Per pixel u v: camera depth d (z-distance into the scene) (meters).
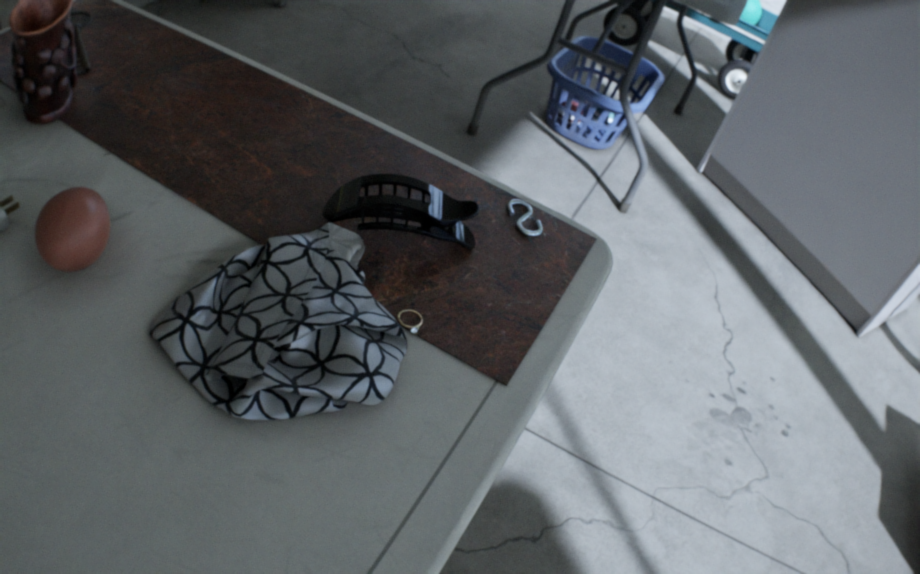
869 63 1.722
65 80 0.580
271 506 0.406
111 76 0.669
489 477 0.465
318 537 0.400
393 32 2.507
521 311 0.580
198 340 0.469
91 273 0.489
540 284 0.610
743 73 2.826
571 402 1.493
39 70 0.550
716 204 2.234
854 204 1.869
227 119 0.663
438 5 2.790
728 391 1.637
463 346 0.537
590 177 2.137
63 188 0.541
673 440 1.487
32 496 0.357
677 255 1.972
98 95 0.641
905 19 1.589
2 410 0.388
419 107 2.171
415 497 0.438
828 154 1.909
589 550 1.246
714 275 1.953
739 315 1.856
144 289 0.494
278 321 0.472
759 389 1.670
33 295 0.458
